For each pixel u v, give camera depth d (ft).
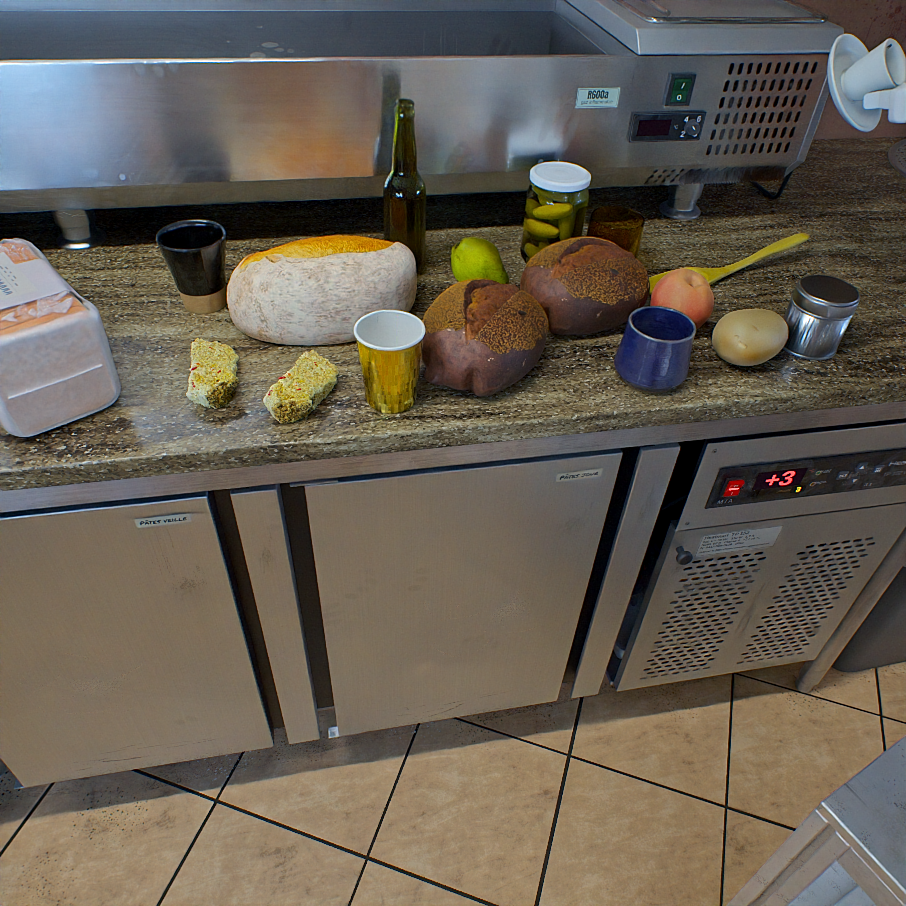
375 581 3.356
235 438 2.613
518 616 3.773
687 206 4.072
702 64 3.367
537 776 4.680
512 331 2.735
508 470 3.030
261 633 3.633
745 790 4.668
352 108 3.208
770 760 4.819
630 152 3.586
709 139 3.619
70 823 4.363
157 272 3.443
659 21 3.337
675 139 3.567
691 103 3.480
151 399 2.754
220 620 3.332
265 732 4.070
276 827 4.393
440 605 3.578
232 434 2.628
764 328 2.930
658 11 3.404
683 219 4.086
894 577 4.565
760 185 4.431
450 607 3.605
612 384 2.938
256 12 3.879
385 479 2.930
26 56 3.816
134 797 4.480
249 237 3.736
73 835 4.315
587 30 3.804
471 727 4.904
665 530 4.322
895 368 3.100
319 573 3.243
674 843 4.415
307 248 3.006
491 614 3.714
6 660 3.235
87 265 3.465
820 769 4.788
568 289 3.013
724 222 4.090
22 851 4.242
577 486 3.180
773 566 3.916
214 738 4.010
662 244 3.861
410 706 4.182
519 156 3.494
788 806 4.604
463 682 4.115
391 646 3.736
